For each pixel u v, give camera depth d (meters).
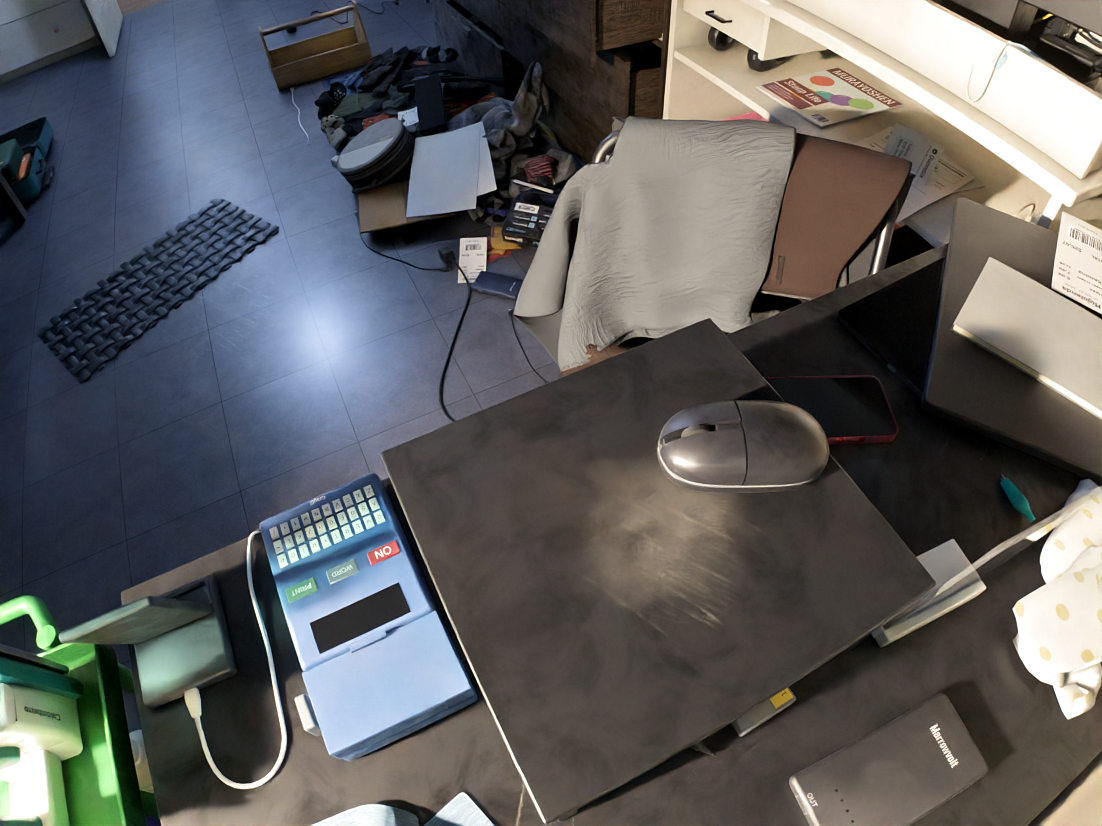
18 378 1.719
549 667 0.356
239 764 0.433
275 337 1.765
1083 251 0.725
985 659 0.460
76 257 2.061
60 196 2.333
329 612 0.459
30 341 1.814
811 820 0.393
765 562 0.390
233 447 1.545
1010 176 1.157
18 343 1.812
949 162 1.161
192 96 2.774
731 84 1.359
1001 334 0.623
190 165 2.370
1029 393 0.589
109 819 0.422
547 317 1.250
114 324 1.821
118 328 1.822
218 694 0.464
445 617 0.502
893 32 0.939
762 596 0.377
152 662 0.462
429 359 1.694
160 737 0.442
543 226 1.882
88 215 2.220
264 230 2.059
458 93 2.209
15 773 0.417
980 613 0.483
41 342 1.808
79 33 3.319
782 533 0.401
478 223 2.032
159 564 1.357
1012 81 0.791
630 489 0.423
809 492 0.417
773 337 0.668
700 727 0.334
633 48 1.882
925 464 0.571
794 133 0.823
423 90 2.176
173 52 3.181
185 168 2.359
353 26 2.872
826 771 0.409
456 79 2.240
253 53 3.030
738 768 0.428
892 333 0.659
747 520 0.407
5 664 0.393
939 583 0.479
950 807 0.398
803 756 0.430
